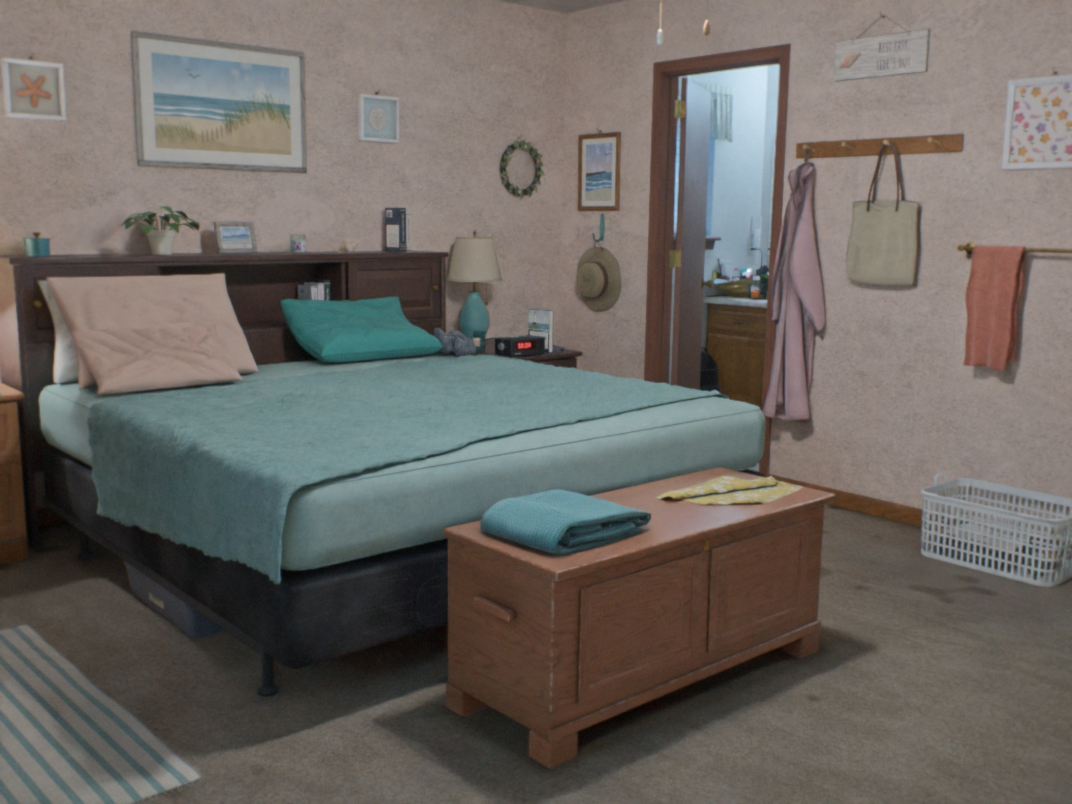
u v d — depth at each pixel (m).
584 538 2.547
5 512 3.898
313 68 4.928
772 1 4.848
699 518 2.831
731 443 3.599
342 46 5.011
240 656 3.115
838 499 4.840
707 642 2.835
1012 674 3.052
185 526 2.955
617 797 2.376
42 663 3.043
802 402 4.791
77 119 4.279
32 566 3.891
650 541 2.622
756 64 5.012
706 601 2.812
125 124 4.406
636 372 5.754
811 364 4.847
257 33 4.727
